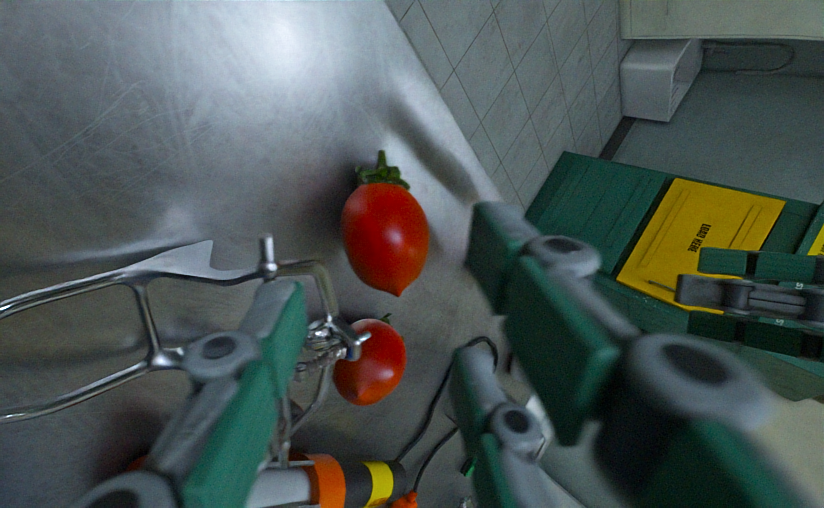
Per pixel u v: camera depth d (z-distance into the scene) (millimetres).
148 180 162
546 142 2092
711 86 2485
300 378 158
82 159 145
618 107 2612
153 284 181
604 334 55
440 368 431
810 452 1615
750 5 1696
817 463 1590
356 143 230
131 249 168
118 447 201
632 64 2302
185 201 176
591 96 2255
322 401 193
